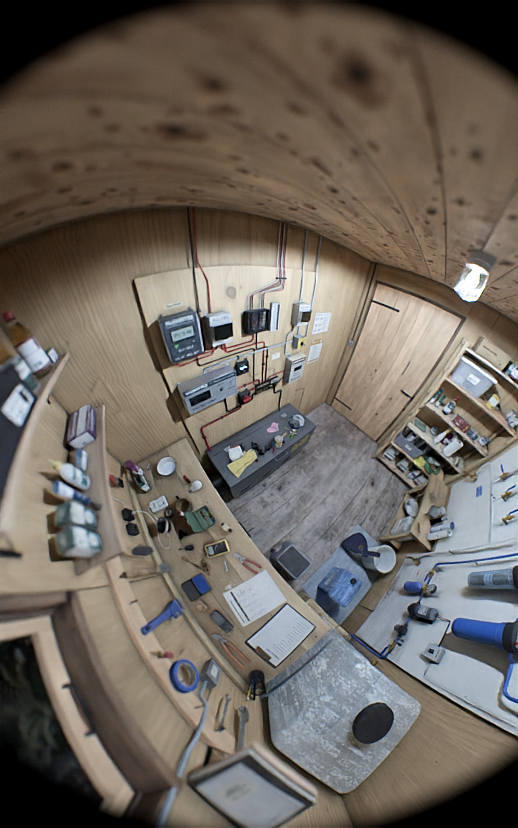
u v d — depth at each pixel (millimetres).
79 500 331
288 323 1206
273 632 478
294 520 1663
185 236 469
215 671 254
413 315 1249
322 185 234
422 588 597
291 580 1230
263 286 868
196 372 988
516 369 522
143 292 523
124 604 276
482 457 933
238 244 621
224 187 272
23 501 184
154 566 610
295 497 1846
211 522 880
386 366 1795
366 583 1139
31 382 244
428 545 903
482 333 763
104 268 366
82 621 128
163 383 897
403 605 624
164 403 982
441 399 1233
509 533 326
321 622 507
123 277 438
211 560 732
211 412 1299
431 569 699
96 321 469
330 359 2097
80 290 352
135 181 149
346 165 134
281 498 1835
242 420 1647
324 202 338
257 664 354
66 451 464
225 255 632
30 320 263
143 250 415
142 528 747
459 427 1110
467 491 923
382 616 668
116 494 716
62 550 187
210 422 1363
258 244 671
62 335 392
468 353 948
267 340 1194
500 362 622
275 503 1793
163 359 792
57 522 224
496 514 493
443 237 251
